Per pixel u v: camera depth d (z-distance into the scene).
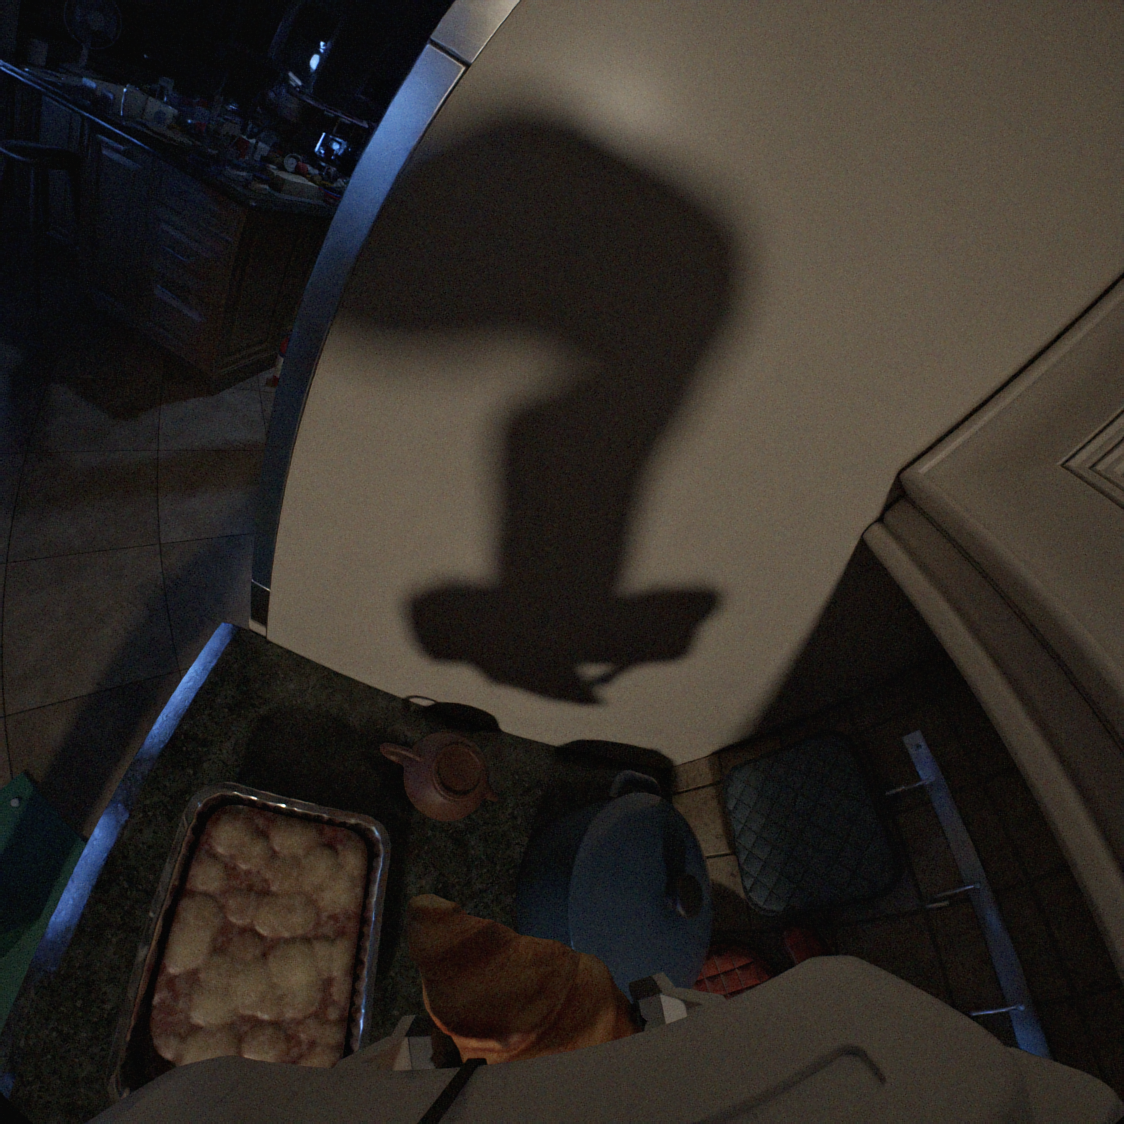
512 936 0.091
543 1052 0.057
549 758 0.409
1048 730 0.073
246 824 0.166
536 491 0.170
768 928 0.274
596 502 0.174
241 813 0.169
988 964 0.115
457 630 0.249
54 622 0.476
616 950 0.198
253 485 1.154
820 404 0.136
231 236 0.796
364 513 0.178
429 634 0.254
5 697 0.320
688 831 0.334
